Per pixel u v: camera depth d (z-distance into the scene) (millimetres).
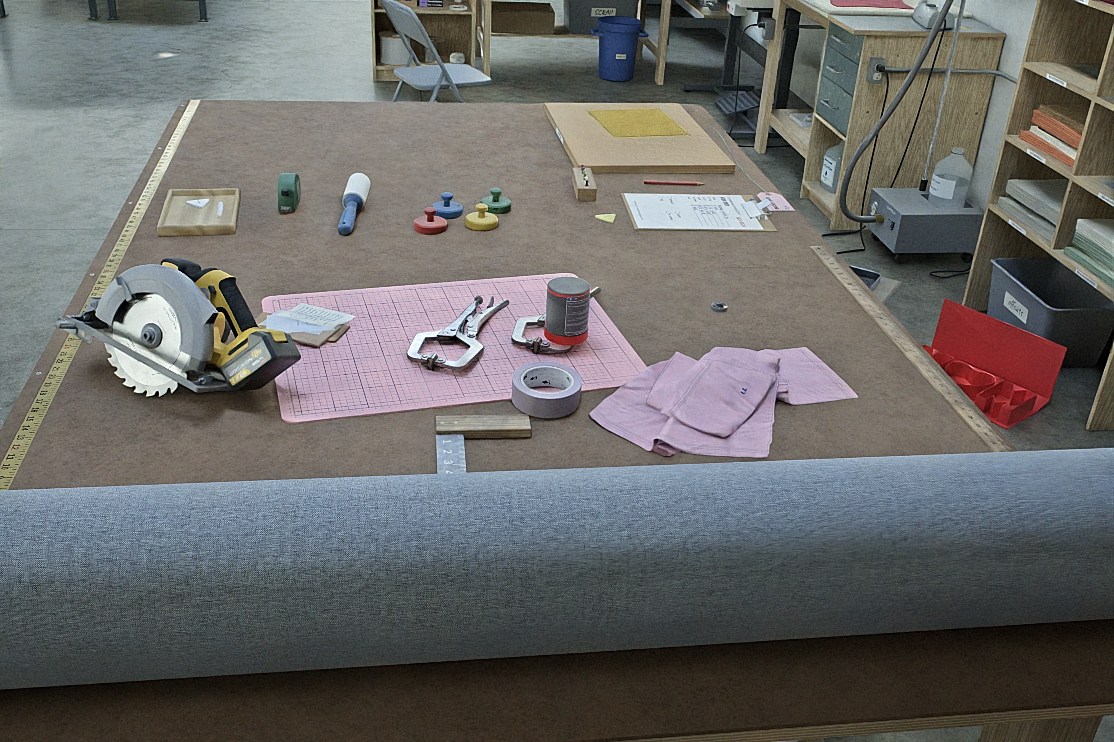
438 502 1083
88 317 1739
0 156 5291
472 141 2912
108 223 4636
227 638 1055
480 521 1076
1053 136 3802
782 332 2013
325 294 2048
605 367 1856
